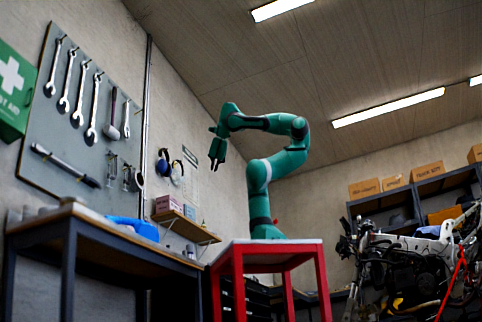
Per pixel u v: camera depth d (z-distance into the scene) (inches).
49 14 67.83
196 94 139.82
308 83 140.41
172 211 90.50
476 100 158.77
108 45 88.44
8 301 44.87
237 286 53.97
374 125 171.86
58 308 56.69
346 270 180.16
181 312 78.86
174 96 121.67
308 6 107.55
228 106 80.75
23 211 50.34
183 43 116.31
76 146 68.84
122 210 79.77
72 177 66.07
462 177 159.88
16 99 51.04
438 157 178.12
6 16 55.83
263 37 117.68
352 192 174.41
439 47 125.44
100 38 85.39
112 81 85.47
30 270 52.77
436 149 179.94
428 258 98.97
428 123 174.67
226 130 81.61
